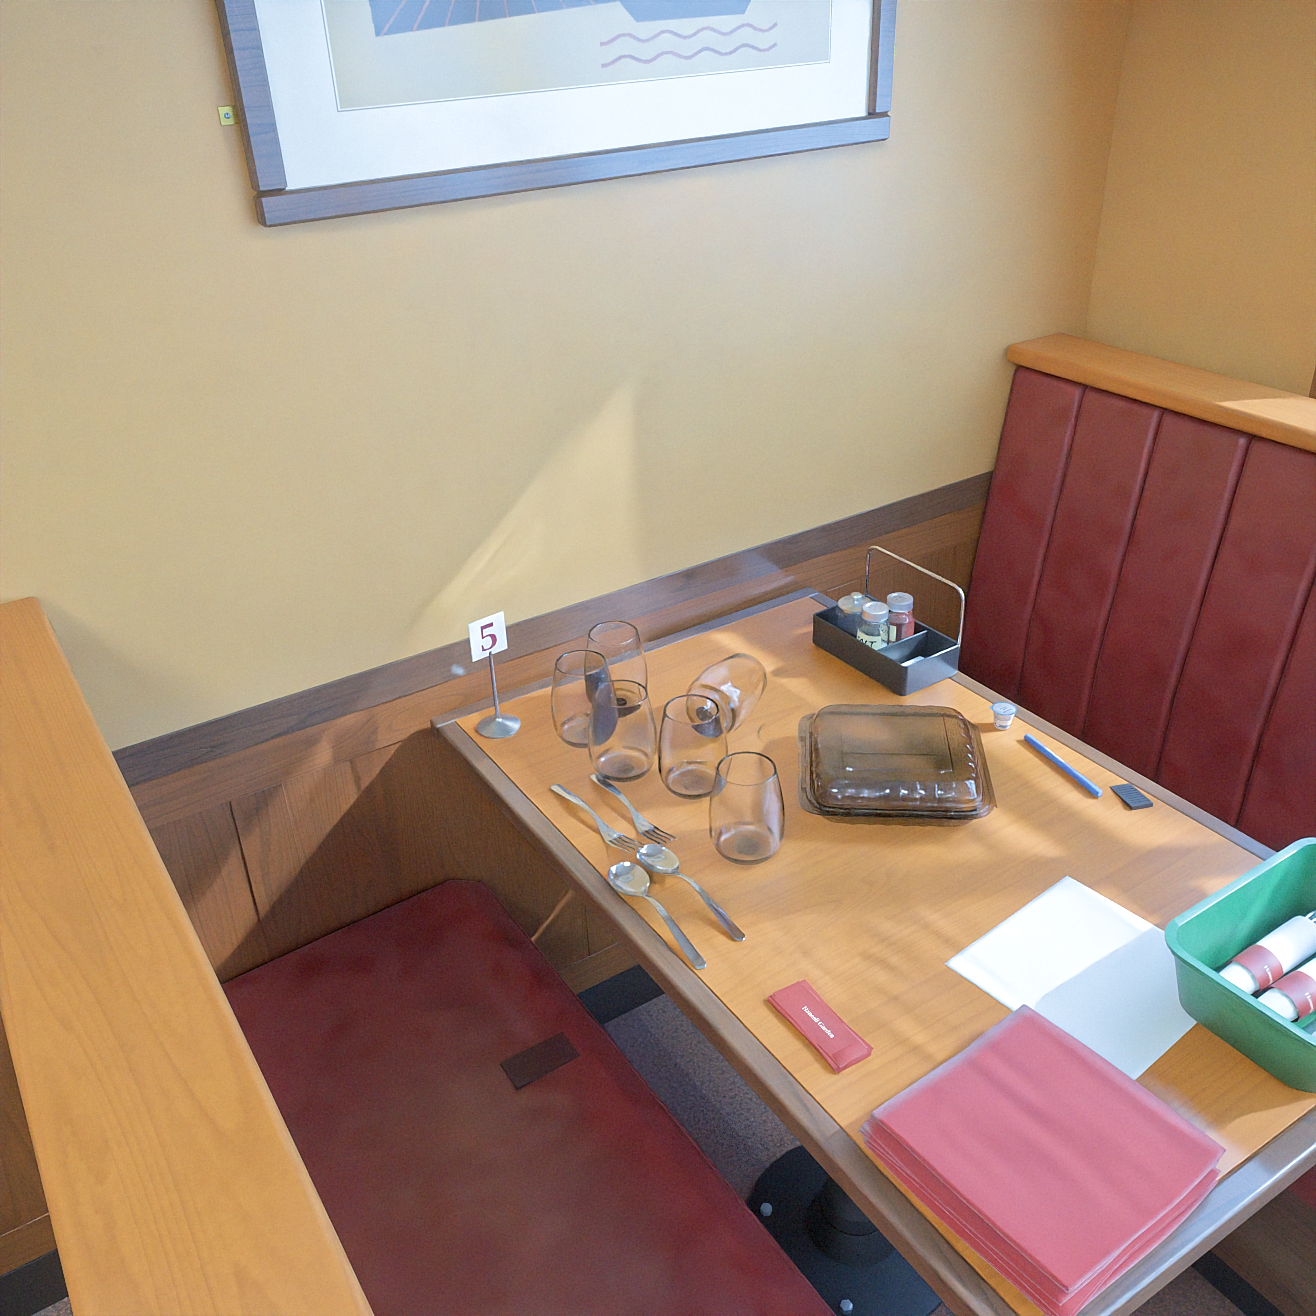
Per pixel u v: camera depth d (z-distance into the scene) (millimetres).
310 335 1432
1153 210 1994
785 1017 1214
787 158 1692
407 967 1713
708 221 1664
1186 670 1915
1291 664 1771
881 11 1654
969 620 2283
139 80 1238
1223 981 1124
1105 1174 1017
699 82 1563
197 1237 674
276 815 1665
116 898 921
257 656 1559
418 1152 1454
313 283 1411
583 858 1442
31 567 1368
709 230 1670
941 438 2084
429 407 1550
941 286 1944
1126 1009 1211
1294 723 1782
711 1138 1991
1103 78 1955
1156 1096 1121
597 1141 1449
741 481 1880
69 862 960
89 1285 652
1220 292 1938
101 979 848
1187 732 1936
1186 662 1915
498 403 1601
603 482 1741
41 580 1379
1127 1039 1178
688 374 1746
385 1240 1360
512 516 1681
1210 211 1912
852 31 1656
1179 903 1340
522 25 1413
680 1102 2055
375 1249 1352
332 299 1430
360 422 1508
